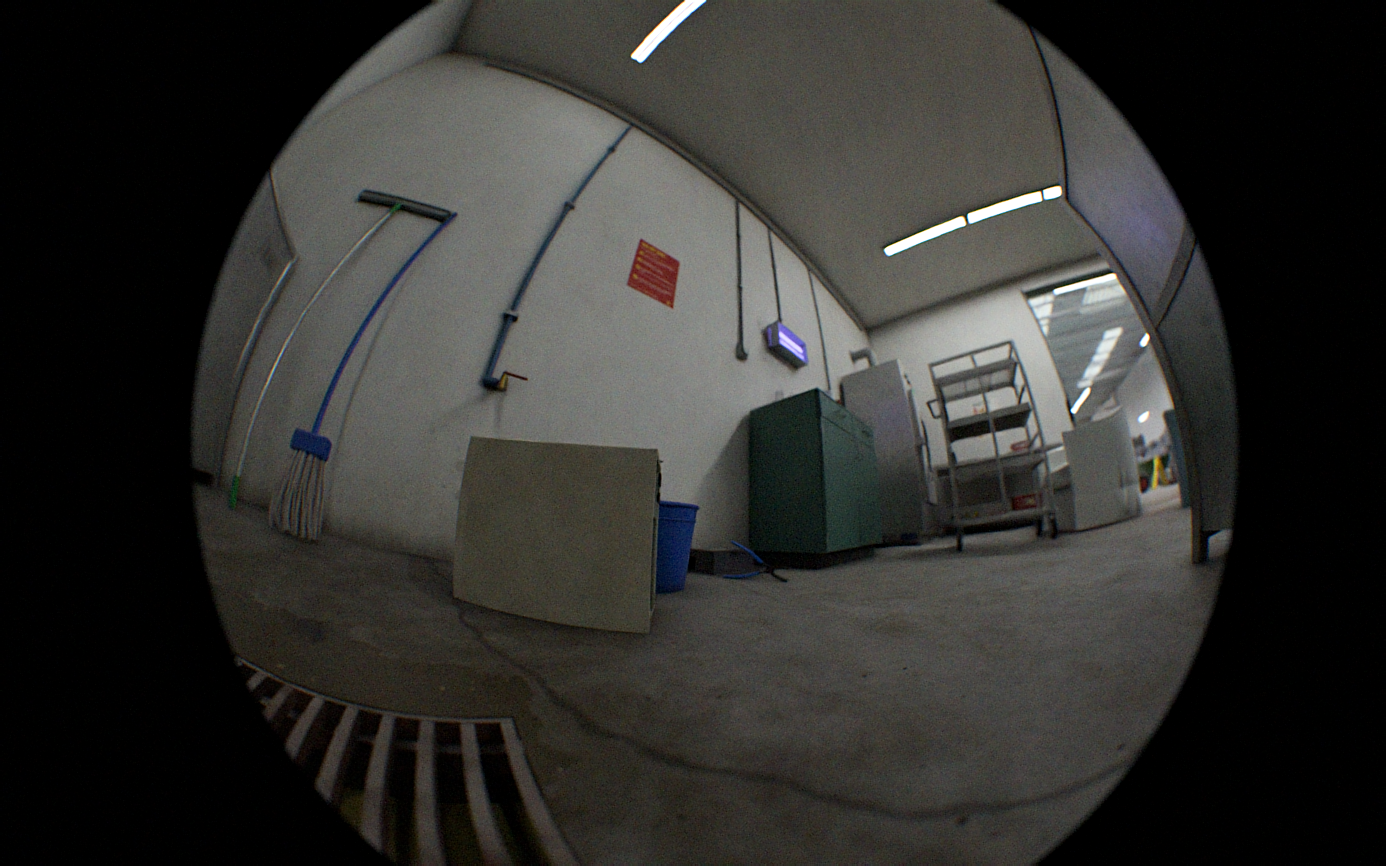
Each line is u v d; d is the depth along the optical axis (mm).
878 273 3452
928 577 790
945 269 3044
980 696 149
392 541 544
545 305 1044
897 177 2007
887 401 2588
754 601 702
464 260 792
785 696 243
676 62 1121
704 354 1650
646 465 512
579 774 110
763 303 2254
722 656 359
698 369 1595
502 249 911
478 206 813
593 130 1313
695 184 2006
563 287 1109
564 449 498
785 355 2226
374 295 527
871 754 129
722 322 1825
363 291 488
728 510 1553
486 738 123
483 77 601
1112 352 4793
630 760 137
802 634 440
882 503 2444
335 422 437
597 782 106
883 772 105
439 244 705
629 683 261
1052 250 1860
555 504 470
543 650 301
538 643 318
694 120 1731
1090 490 821
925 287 3483
